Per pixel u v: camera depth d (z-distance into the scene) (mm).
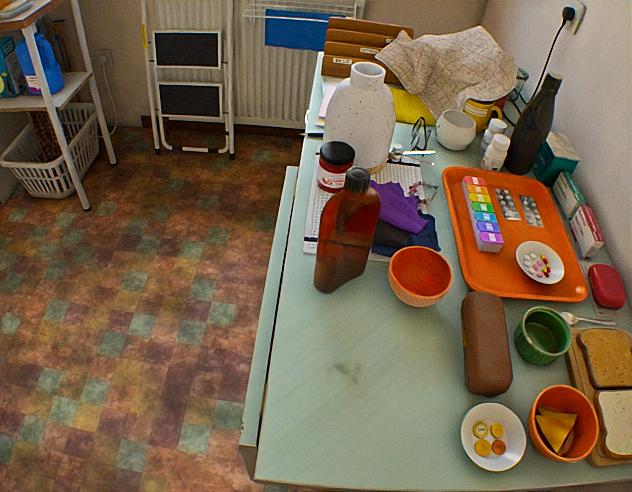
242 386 1322
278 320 638
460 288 699
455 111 951
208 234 1722
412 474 501
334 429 537
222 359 1377
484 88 960
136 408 1238
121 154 2029
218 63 1709
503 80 946
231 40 1642
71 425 1172
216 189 1896
